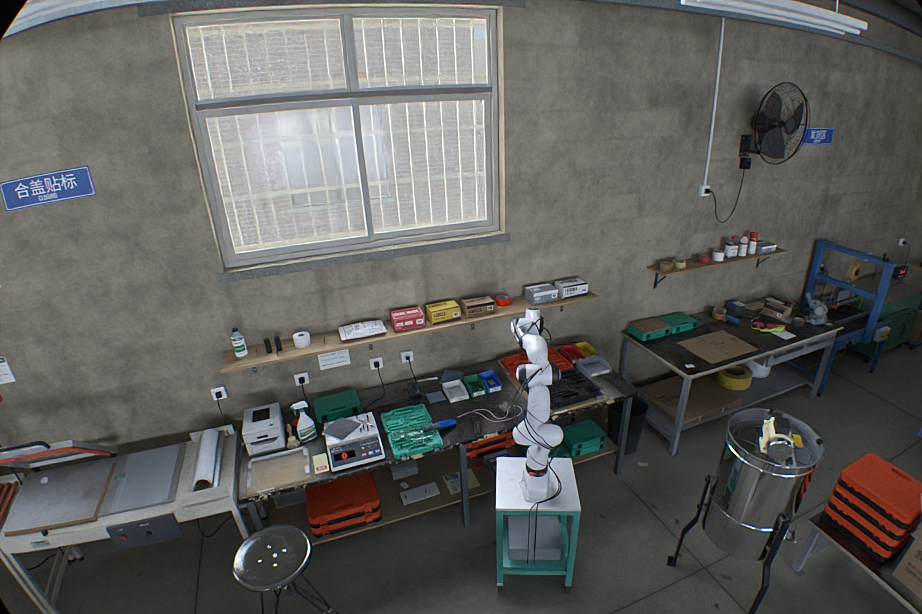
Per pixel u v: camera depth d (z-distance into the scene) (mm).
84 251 2345
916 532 1859
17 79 1893
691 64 3223
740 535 2278
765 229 4183
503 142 2983
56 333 2439
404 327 3020
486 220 3292
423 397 3192
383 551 2989
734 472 2224
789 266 4531
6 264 2201
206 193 2538
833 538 2354
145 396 2776
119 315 2541
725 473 2294
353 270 2952
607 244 3588
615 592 2656
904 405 4043
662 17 2999
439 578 2799
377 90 2691
